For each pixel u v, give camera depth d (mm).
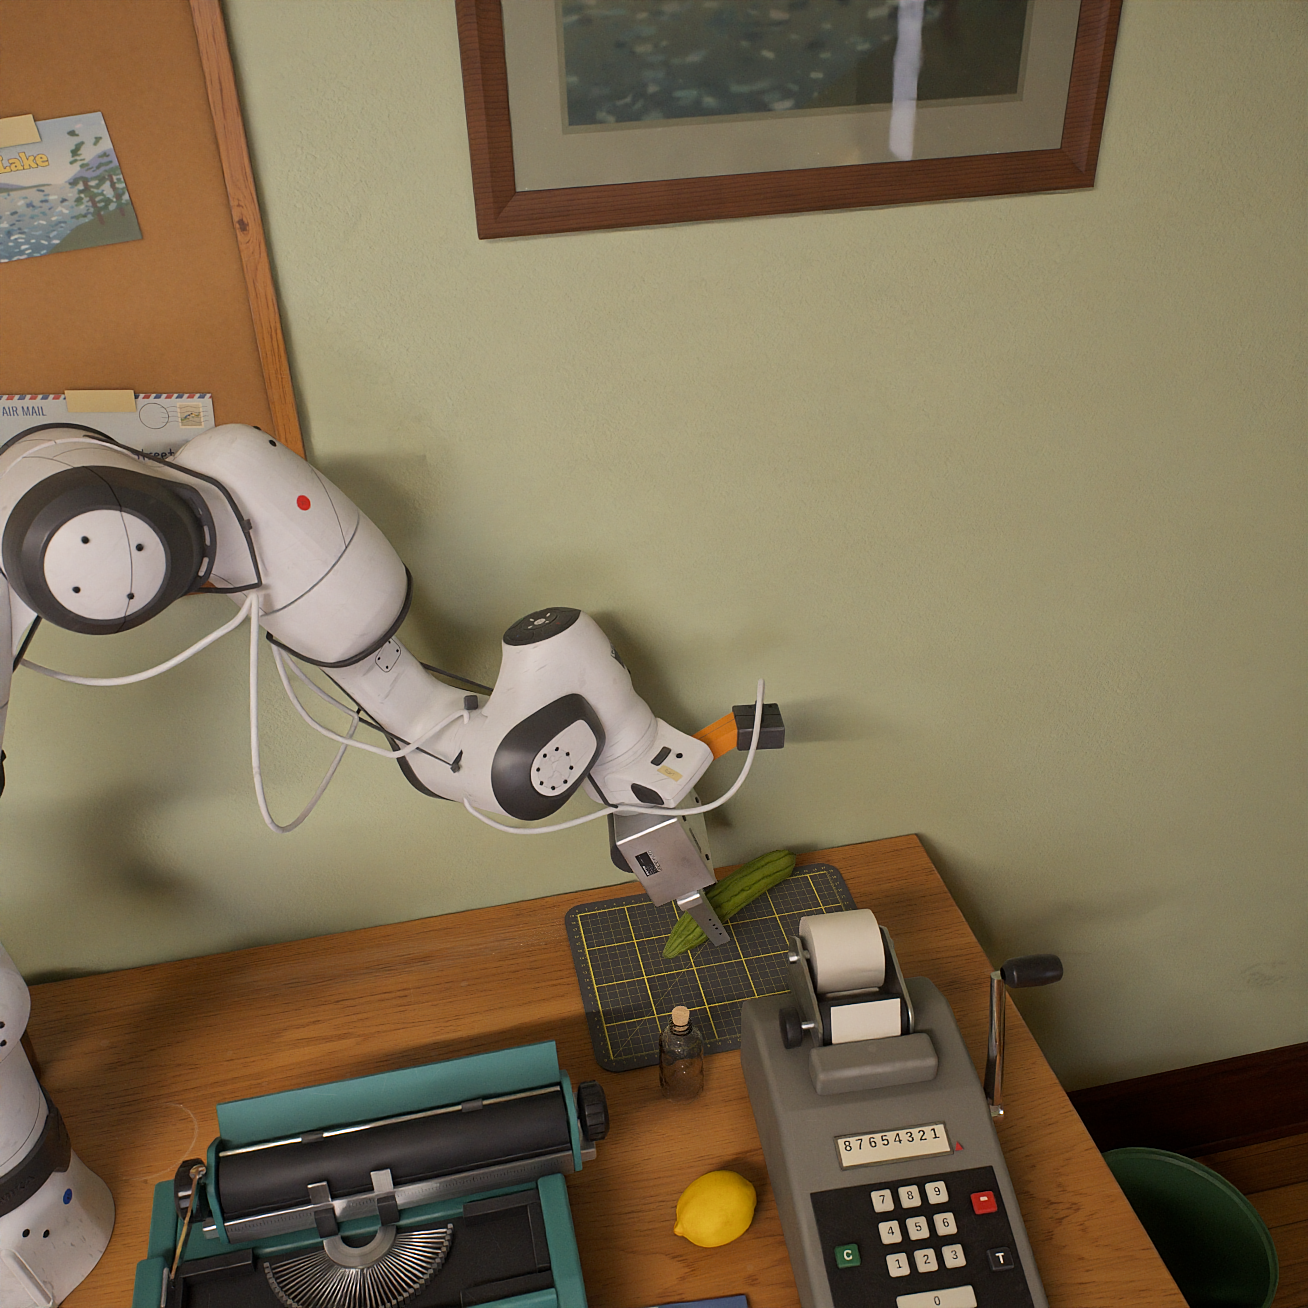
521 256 1053
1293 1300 1796
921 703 1404
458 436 1125
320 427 1094
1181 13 1063
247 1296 964
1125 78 1082
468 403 1110
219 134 942
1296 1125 2005
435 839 1359
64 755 1209
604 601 1247
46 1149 1001
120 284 988
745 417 1174
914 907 1374
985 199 1113
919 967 1305
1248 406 1287
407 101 973
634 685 1308
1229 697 1501
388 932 1361
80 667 1165
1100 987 1743
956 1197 994
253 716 895
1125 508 1322
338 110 966
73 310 991
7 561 783
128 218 963
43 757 1206
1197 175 1143
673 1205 1095
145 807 1260
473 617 1225
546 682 1079
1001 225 1129
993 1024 1046
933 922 1356
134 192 956
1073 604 1375
